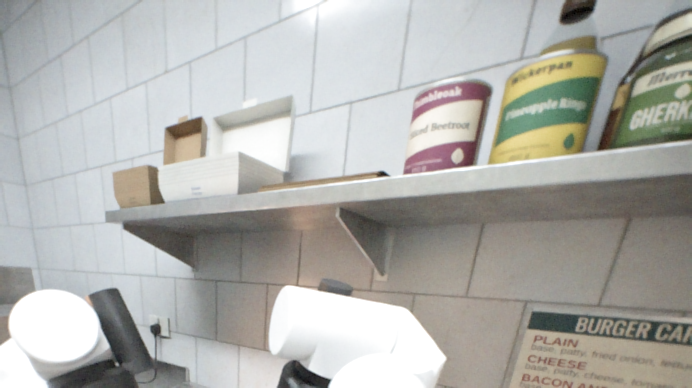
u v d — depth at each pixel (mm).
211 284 1132
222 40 903
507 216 588
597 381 621
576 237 597
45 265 1796
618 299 585
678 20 350
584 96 398
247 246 1011
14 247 1742
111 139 1255
